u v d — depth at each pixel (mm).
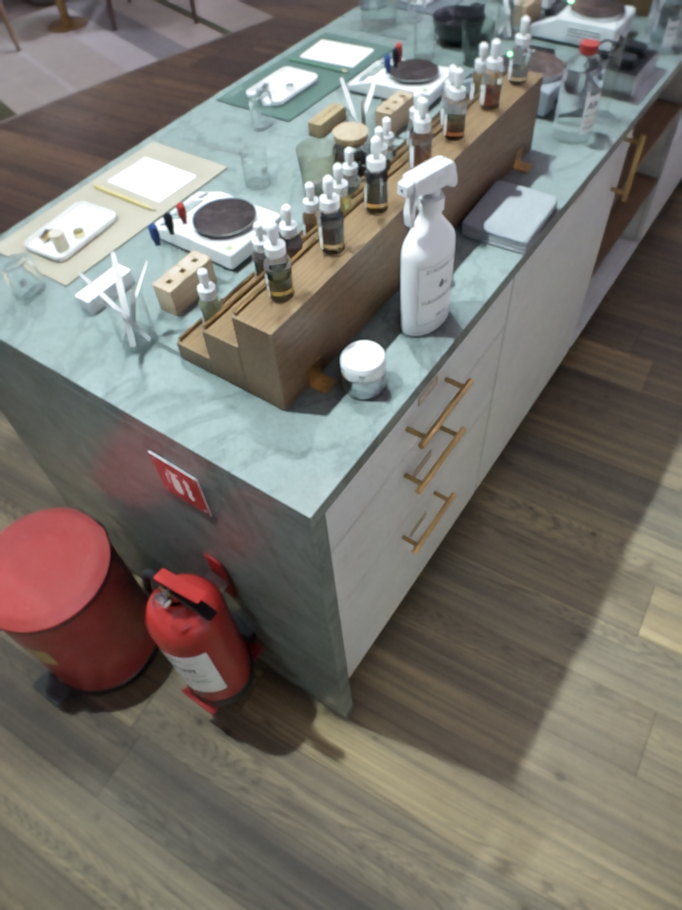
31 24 4244
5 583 1338
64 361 1014
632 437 2014
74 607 1323
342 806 1457
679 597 1703
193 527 1159
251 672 1447
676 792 1434
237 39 3897
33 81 3709
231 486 910
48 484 2020
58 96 3571
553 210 1166
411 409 1065
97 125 3353
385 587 1435
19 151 3245
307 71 1549
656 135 1878
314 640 1220
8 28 3879
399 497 1224
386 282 1021
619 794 1440
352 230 932
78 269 1142
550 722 1540
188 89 3535
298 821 1443
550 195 1173
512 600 1725
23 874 1401
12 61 3901
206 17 4117
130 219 1223
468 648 1656
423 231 877
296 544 921
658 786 1444
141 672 1646
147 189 1280
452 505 1643
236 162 1329
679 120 2030
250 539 1023
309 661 1357
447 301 991
